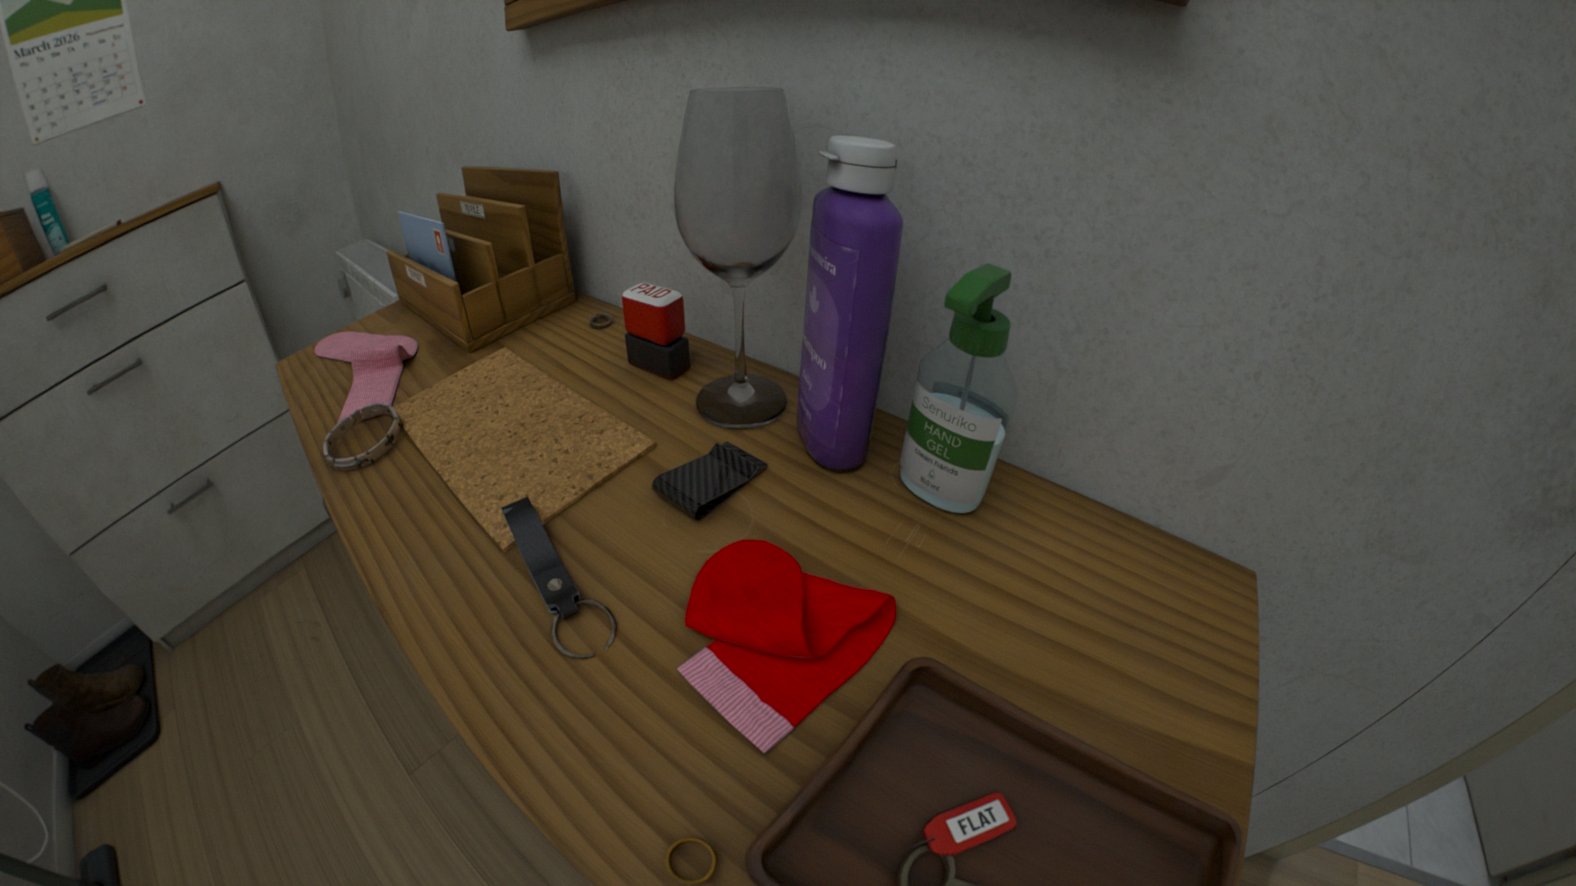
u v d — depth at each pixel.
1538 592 0.109
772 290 0.430
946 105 0.276
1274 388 0.222
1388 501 0.185
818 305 0.307
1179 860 0.134
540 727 0.206
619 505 0.327
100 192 0.549
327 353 0.483
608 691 0.225
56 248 0.464
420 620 0.243
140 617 0.702
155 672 0.730
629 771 0.193
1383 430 0.178
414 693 0.914
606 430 0.381
